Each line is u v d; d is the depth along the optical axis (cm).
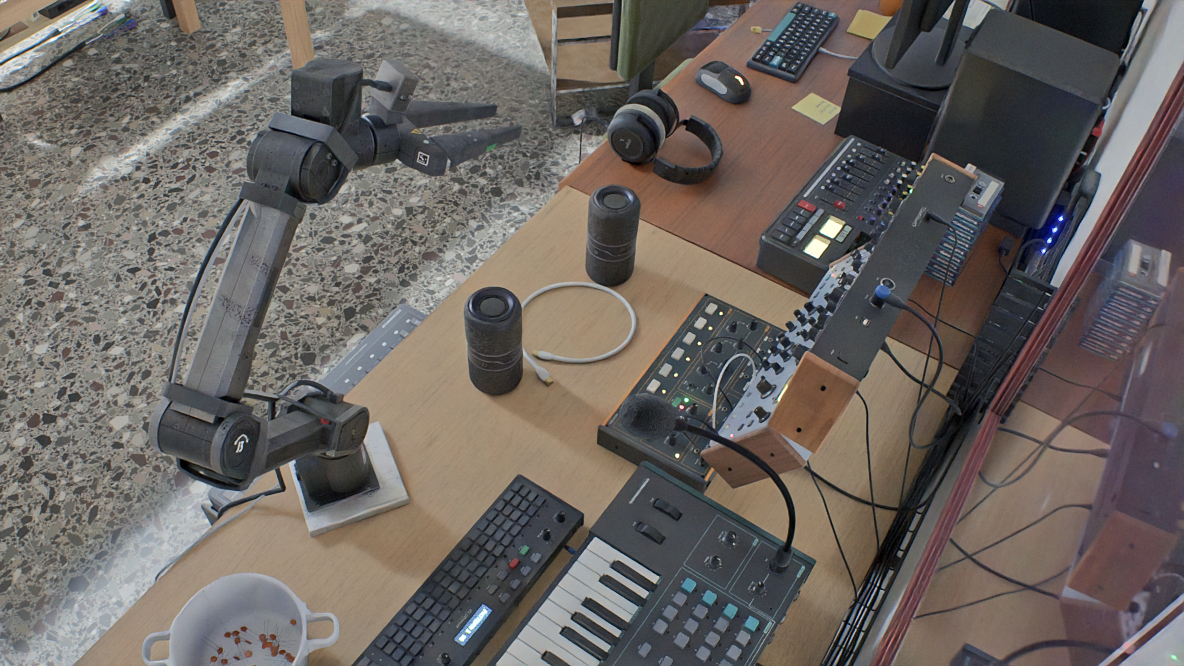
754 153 176.2
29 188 272.5
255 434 89.2
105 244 257.9
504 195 277.7
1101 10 177.7
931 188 116.5
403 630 109.9
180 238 260.6
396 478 125.0
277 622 111.8
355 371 167.7
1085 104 140.6
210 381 85.2
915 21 149.8
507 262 154.4
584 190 166.9
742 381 135.3
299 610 105.6
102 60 318.1
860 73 169.6
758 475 115.1
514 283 151.4
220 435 84.1
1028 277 115.8
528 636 103.2
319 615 106.3
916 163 175.0
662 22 219.0
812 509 126.5
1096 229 77.8
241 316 86.1
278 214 87.7
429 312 246.4
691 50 304.1
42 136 289.2
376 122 98.7
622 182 168.8
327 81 89.3
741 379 135.5
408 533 121.4
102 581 192.1
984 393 128.9
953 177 118.1
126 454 213.2
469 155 104.6
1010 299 119.4
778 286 153.6
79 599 189.0
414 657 107.8
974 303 153.3
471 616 111.4
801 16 206.0
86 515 202.1
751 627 104.6
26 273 249.4
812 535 123.8
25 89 306.1
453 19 340.8
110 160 282.1
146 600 113.0
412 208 272.3
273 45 326.1
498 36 334.2
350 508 121.7
